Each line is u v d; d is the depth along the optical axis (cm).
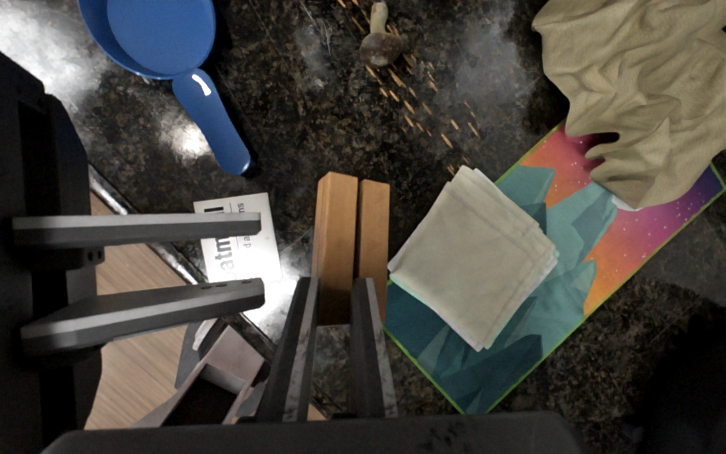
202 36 22.4
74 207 9.2
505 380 28.7
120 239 7.5
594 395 30.5
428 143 26.0
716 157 30.4
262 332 25.2
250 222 9.5
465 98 26.1
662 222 30.0
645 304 30.5
